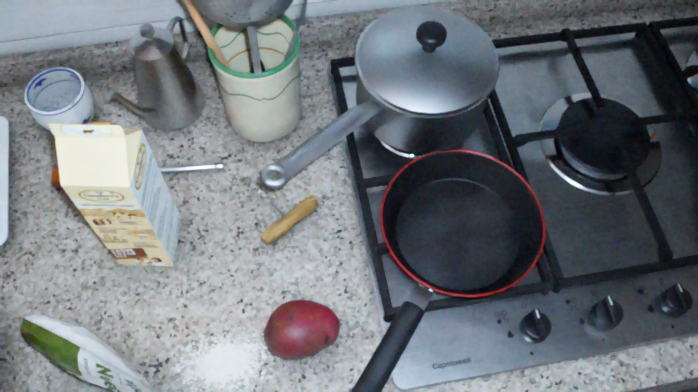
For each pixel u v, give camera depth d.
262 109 0.855
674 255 0.847
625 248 0.851
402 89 0.788
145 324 0.794
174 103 0.901
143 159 0.695
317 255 0.845
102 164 0.643
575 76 0.994
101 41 0.950
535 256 0.752
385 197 0.784
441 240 0.798
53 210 0.870
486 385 0.765
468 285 0.769
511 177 0.810
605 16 1.067
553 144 0.927
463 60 0.805
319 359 0.777
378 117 0.830
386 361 0.665
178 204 0.878
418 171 0.821
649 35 1.004
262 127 0.892
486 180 0.831
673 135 0.943
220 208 0.876
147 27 0.823
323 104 0.965
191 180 0.897
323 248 0.850
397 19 0.845
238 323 0.797
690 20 1.023
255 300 0.813
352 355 0.780
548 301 0.812
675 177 0.907
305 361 0.776
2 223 0.839
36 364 0.767
